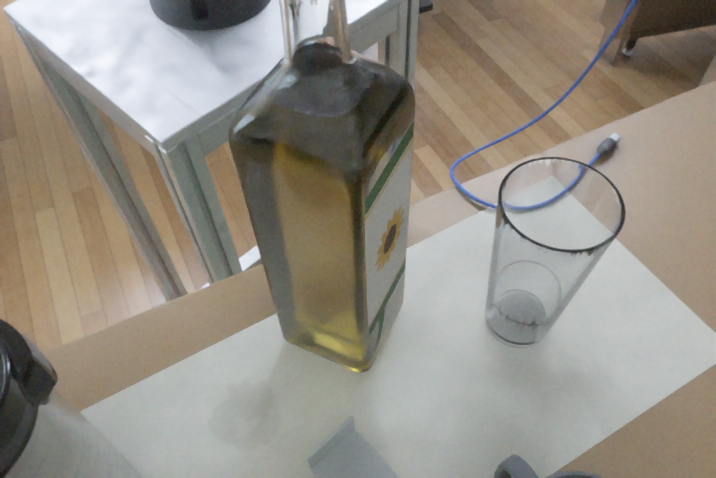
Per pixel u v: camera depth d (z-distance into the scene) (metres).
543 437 0.412
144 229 1.108
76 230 1.683
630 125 0.590
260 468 0.406
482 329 0.462
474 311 0.472
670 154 0.565
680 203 0.530
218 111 0.635
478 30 2.177
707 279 0.483
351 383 0.440
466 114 1.916
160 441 0.418
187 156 0.649
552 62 2.057
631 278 0.486
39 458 0.255
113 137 1.901
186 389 0.441
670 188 0.541
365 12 0.723
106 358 0.458
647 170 0.554
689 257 0.496
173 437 0.420
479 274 0.492
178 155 0.629
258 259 1.439
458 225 0.523
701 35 2.122
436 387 0.436
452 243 0.511
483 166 1.781
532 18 2.211
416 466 0.403
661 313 0.466
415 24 0.809
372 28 0.750
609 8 1.934
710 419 0.416
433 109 1.935
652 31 1.955
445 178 1.758
